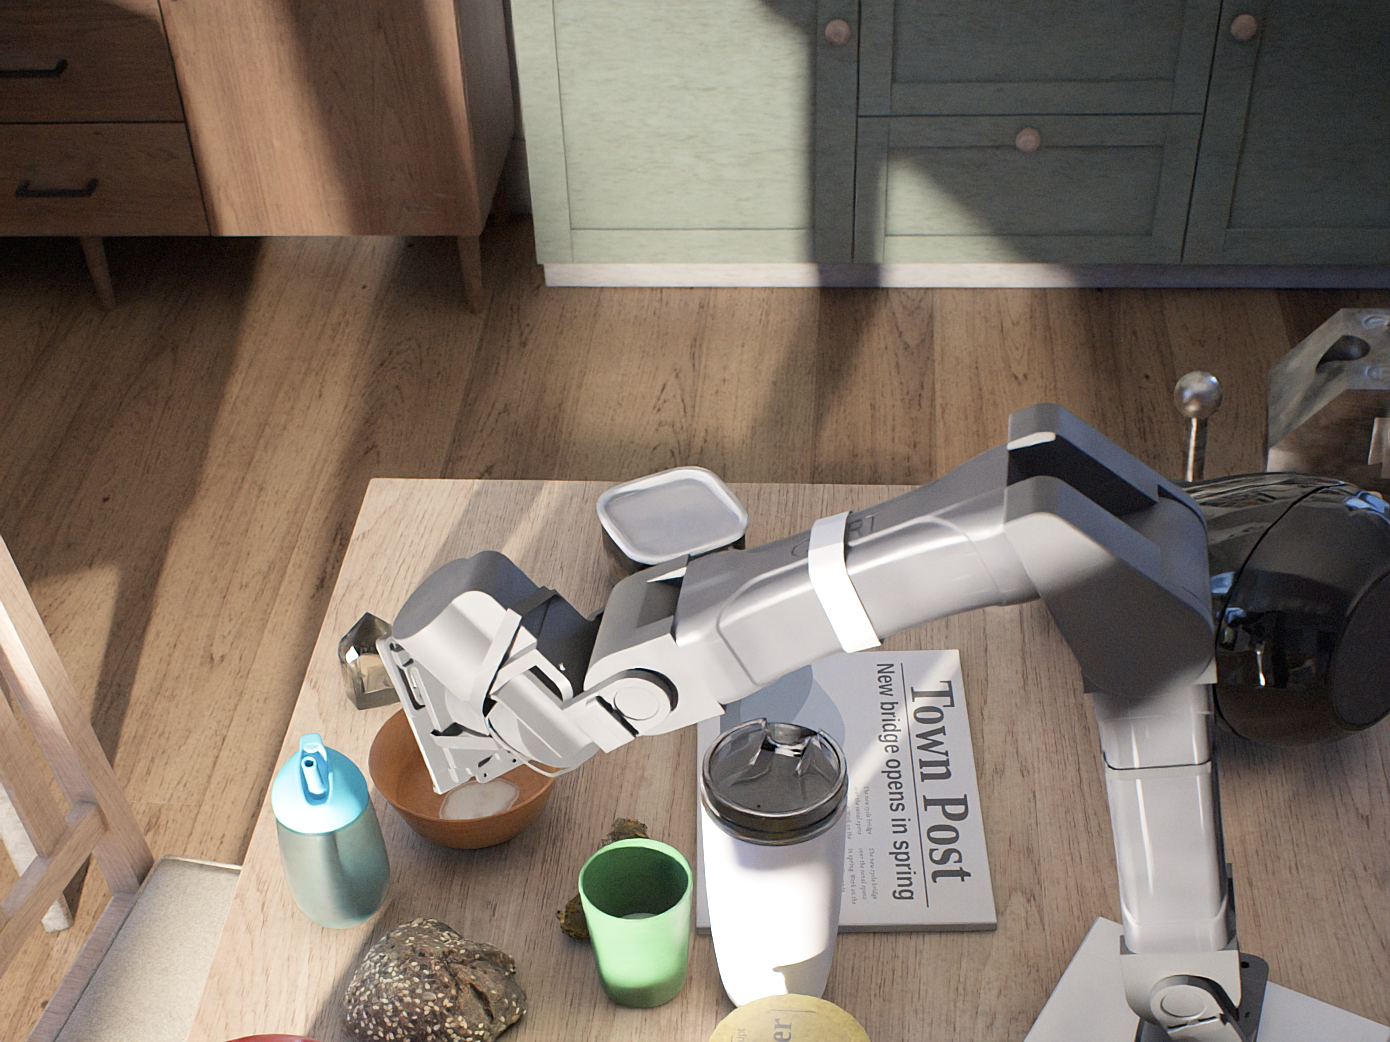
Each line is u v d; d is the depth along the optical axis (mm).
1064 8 2913
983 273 3293
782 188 3162
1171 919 1048
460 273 3450
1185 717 949
